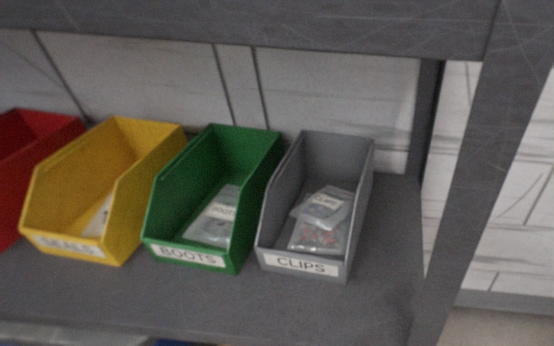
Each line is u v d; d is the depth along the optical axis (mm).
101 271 514
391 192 673
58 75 645
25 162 543
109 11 176
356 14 166
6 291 484
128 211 522
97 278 505
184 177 568
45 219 531
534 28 160
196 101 657
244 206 509
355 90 612
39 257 528
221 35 179
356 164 646
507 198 759
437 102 565
